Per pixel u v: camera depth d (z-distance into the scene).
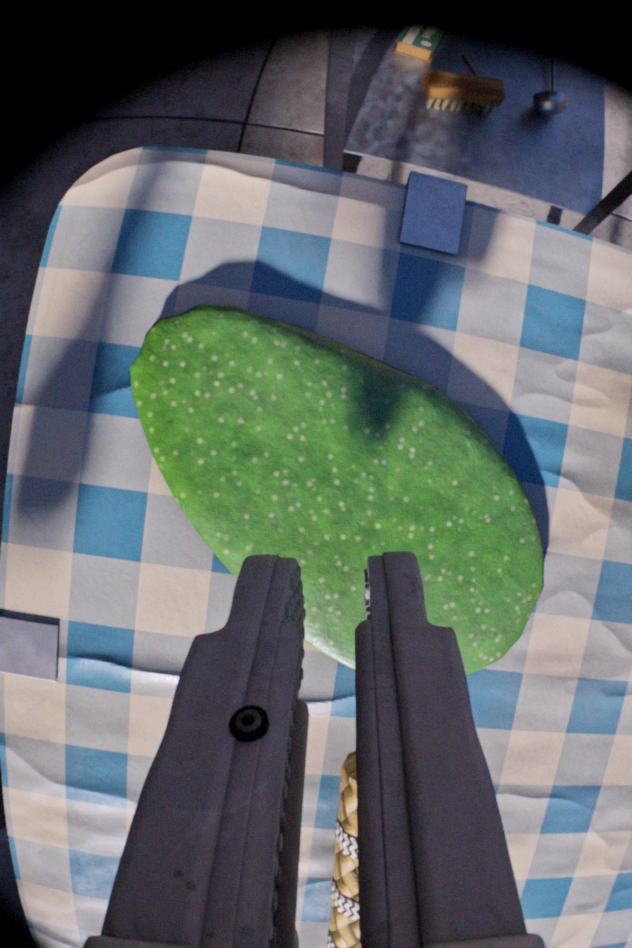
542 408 0.153
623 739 0.172
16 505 0.135
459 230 0.142
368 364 0.137
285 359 0.133
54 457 0.135
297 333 0.134
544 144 0.681
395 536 0.143
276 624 0.077
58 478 0.136
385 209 0.140
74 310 0.131
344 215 0.138
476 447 0.143
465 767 0.056
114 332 0.134
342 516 0.139
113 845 0.151
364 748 0.059
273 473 0.135
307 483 0.137
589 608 0.164
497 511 0.146
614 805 0.175
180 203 0.132
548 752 0.168
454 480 0.143
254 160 0.133
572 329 0.152
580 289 0.151
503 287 0.147
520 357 0.151
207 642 0.072
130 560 0.142
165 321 0.130
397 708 0.063
